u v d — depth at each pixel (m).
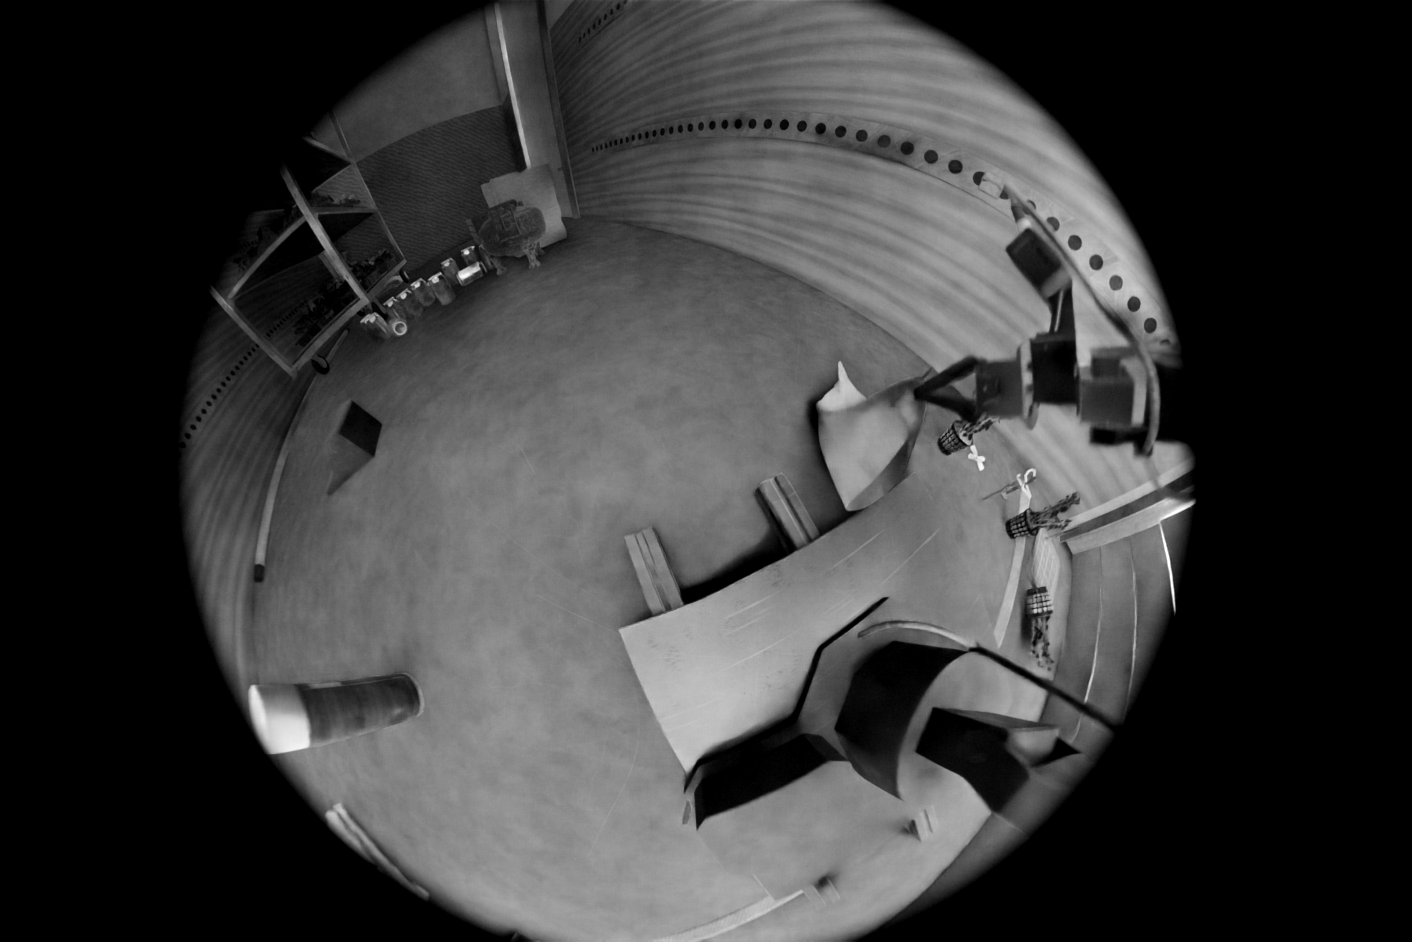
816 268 0.501
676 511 0.265
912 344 0.428
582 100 0.403
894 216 0.276
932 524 0.216
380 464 0.285
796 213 0.426
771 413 0.327
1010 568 0.206
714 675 0.162
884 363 0.401
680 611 0.187
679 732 0.139
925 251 0.278
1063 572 0.175
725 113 0.291
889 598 0.176
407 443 0.306
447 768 0.100
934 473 0.287
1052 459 0.227
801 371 0.371
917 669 0.105
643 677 0.161
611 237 0.768
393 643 0.163
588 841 0.084
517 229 0.489
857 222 0.343
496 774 0.114
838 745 0.117
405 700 0.117
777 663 0.165
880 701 0.106
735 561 0.241
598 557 0.240
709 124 0.338
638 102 0.352
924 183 0.184
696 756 0.128
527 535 0.247
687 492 0.275
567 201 1.086
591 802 0.114
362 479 0.270
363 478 0.271
